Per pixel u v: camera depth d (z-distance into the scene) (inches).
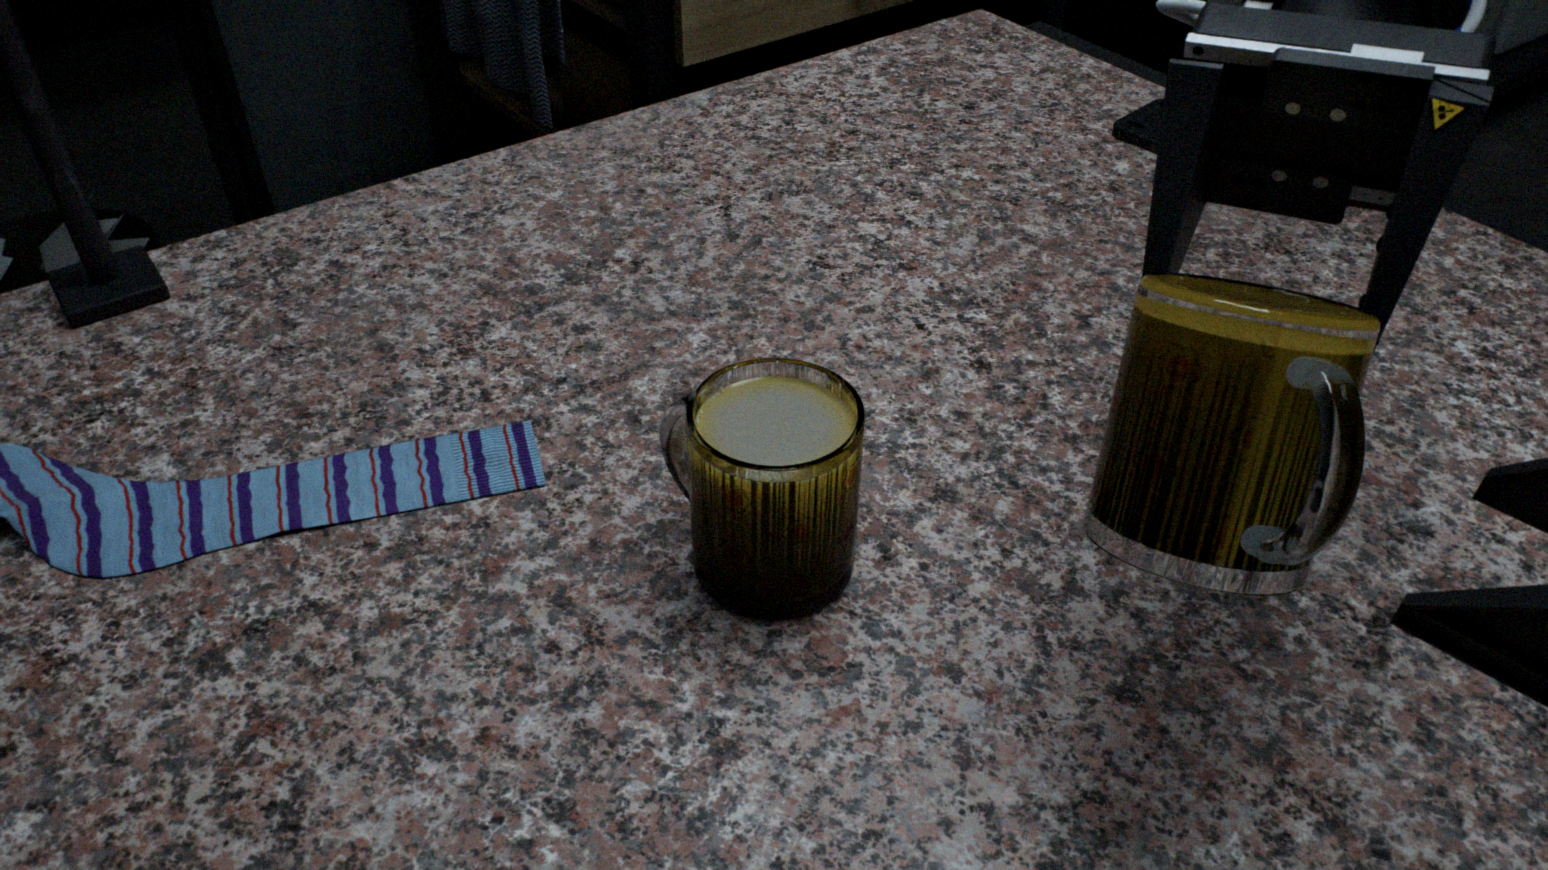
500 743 19.71
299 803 18.81
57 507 23.27
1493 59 104.65
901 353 28.23
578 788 19.06
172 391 26.90
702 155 35.98
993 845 18.34
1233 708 20.37
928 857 18.18
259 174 66.89
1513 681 13.37
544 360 27.91
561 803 18.85
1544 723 20.18
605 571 22.72
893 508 24.13
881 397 26.93
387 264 31.10
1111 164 35.73
